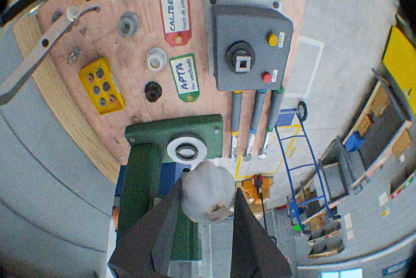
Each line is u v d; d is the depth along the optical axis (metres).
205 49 0.270
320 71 1.110
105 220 0.449
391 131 0.796
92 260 0.323
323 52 0.952
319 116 1.581
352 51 0.820
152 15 0.210
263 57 0.205
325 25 0.757
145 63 0.281
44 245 0.153
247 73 0.229
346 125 1.688
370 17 0.420
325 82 1.193
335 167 2.325
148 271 0.054
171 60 0.282
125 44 0.242
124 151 0.510
